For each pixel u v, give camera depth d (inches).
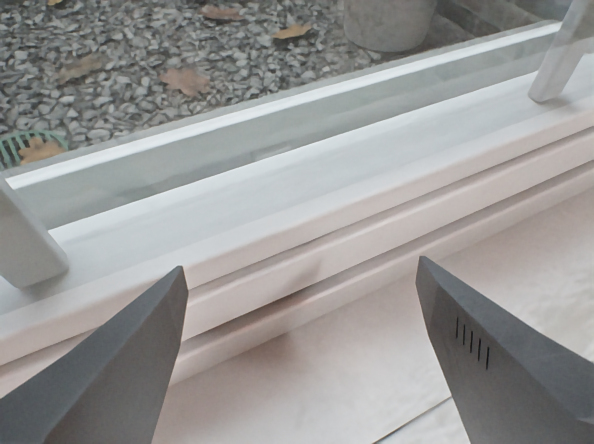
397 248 7.03
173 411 6.03
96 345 3.00
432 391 6.23
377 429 5.88
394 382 6.31
